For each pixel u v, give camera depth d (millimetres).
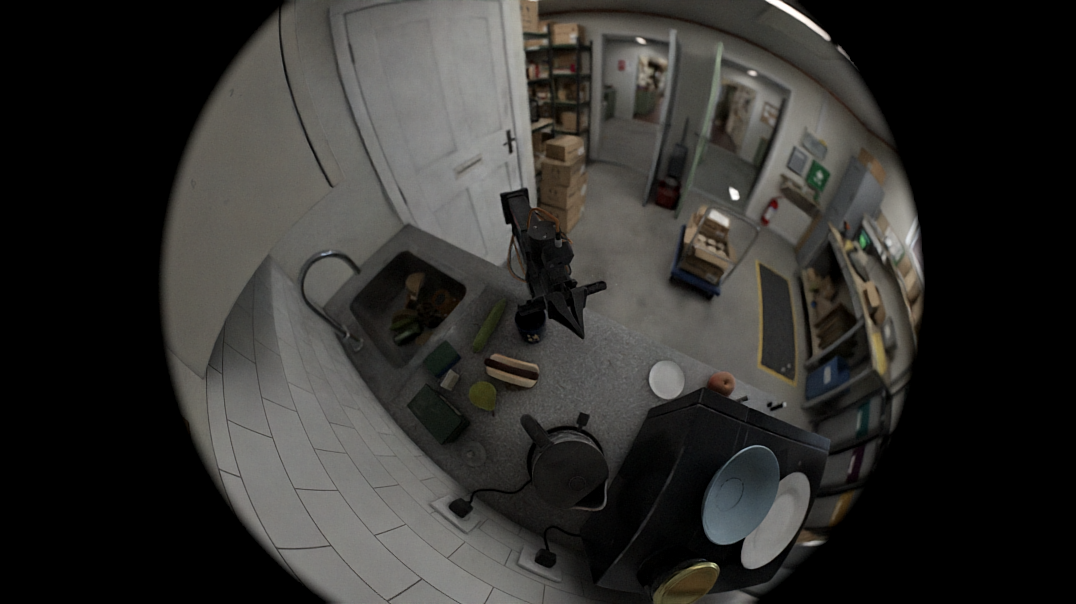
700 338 1498
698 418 258
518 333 661
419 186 1021
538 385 567
